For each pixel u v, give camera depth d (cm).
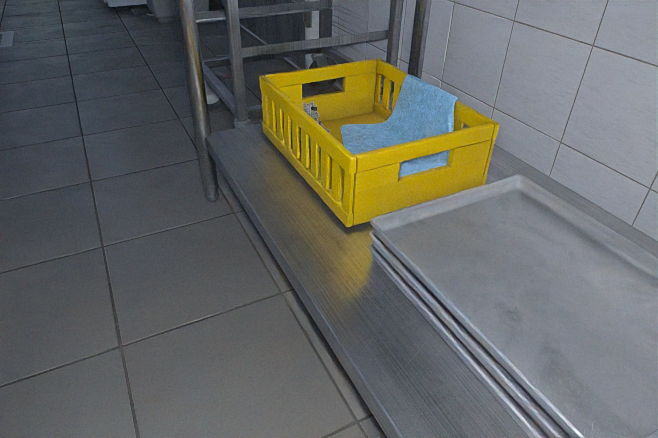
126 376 77.3
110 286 94.0
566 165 99.6
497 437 50.8
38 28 247.8
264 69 199.2
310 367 79.0
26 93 174.9
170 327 85.6
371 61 109.9
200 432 69.5
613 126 88.2
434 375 57.0
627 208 89.7
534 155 106.5
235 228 109.7
